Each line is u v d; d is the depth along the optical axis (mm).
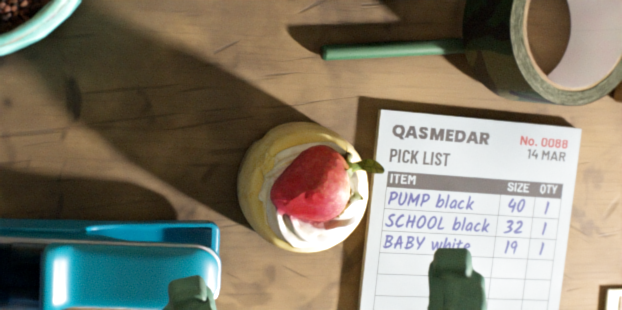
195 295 290
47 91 415
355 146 464
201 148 440
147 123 431
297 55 448
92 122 423
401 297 476
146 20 424
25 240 364
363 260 471
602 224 514
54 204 423
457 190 477
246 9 438
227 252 451
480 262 487
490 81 458
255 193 413
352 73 458
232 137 444
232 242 451
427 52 460
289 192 393
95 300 364
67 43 415
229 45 438
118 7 420
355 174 417
